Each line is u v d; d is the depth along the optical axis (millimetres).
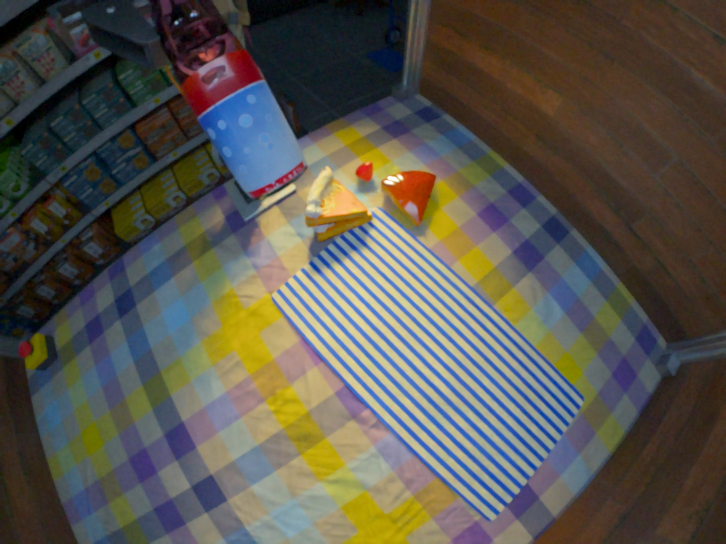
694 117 253
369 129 704
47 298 1124
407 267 561
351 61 2088
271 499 418
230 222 613
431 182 585
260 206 613
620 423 436
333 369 496
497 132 625
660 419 378
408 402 474
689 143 279
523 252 572
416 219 574
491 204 615
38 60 516
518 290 543
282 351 513
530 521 387
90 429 448
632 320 509
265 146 182
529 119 526
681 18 192
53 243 1020
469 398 472
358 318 528
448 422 459
